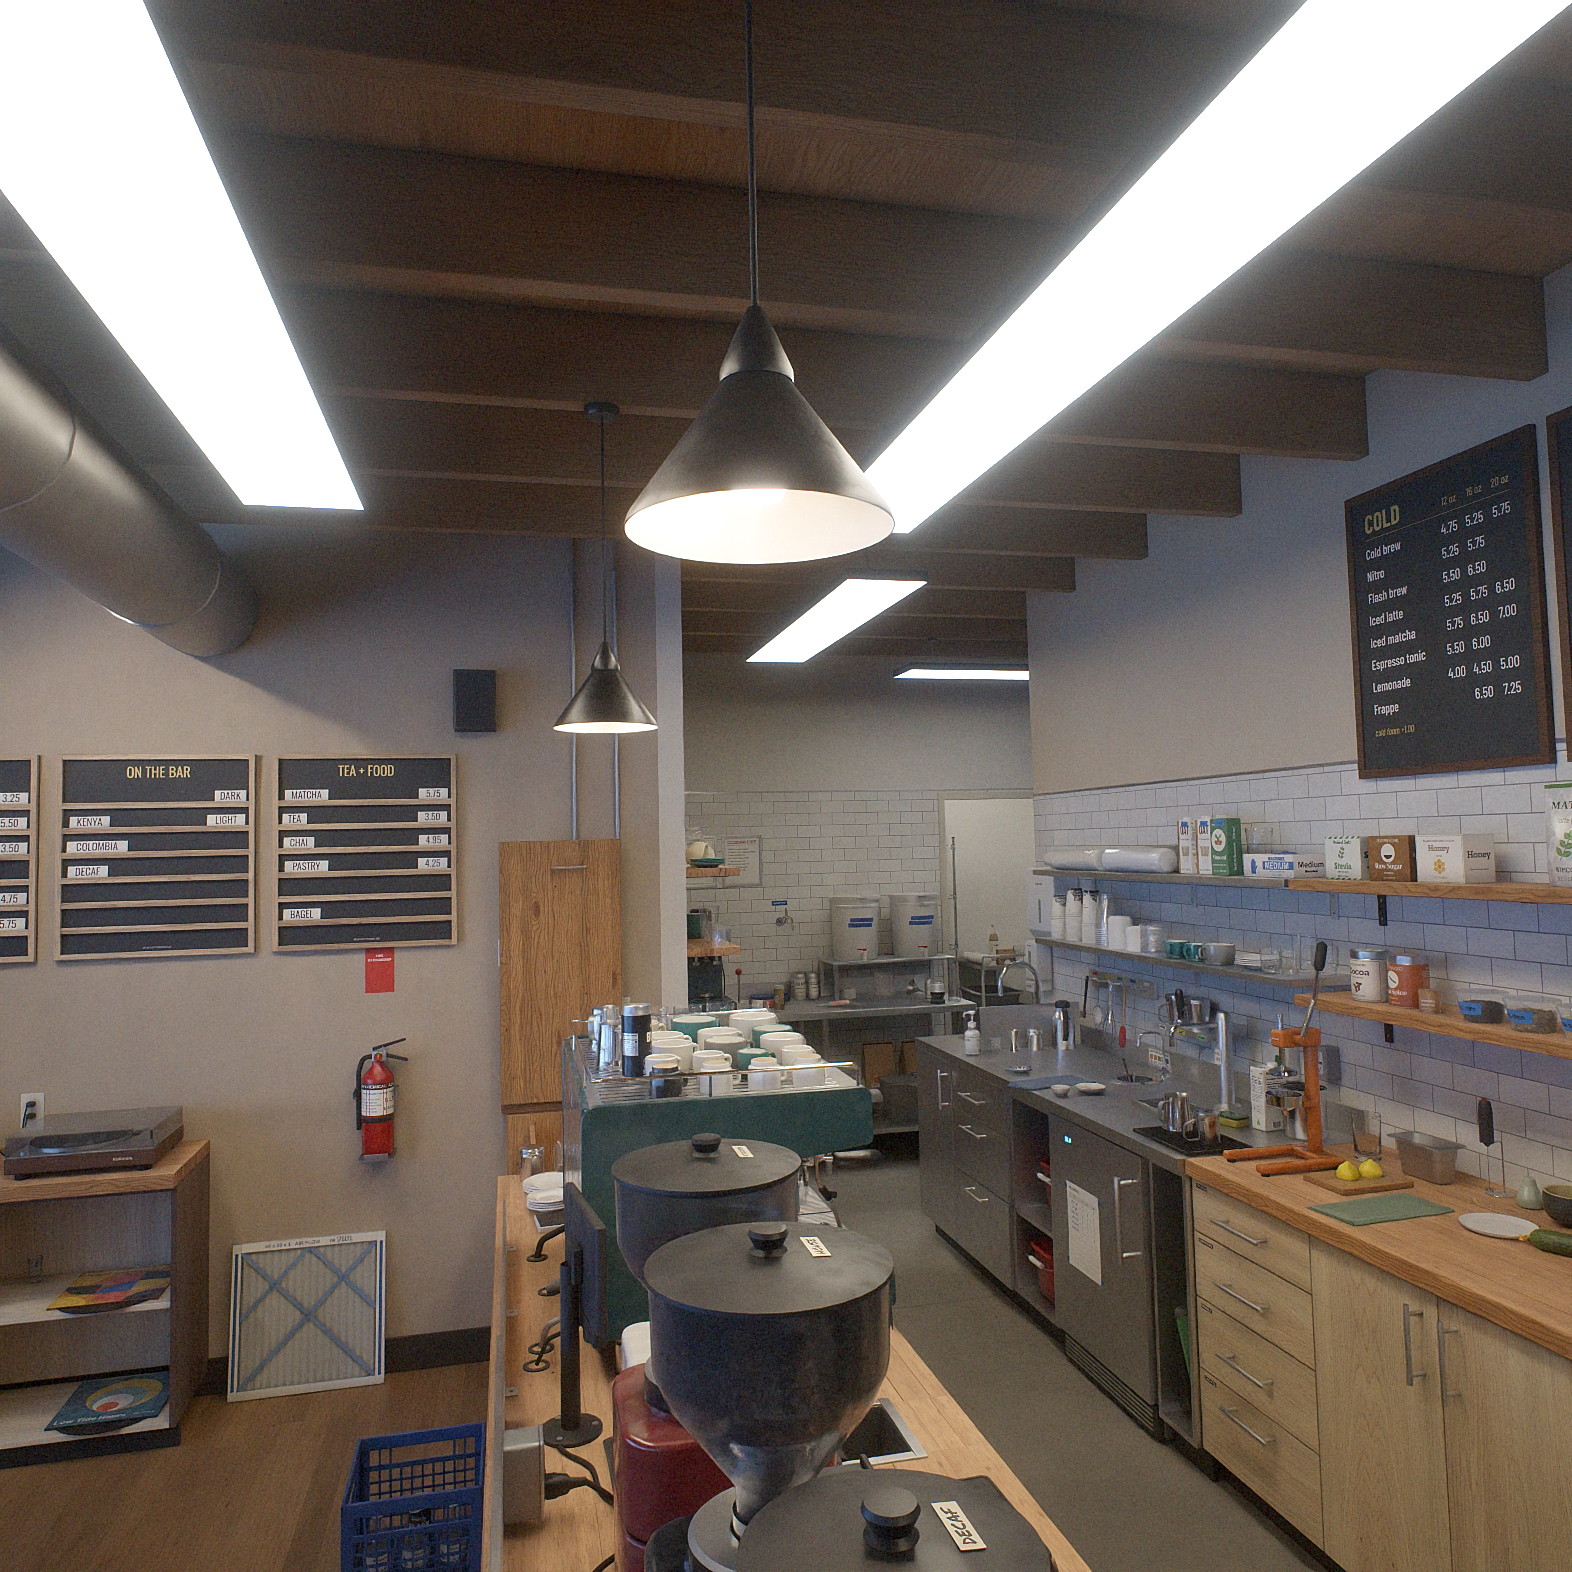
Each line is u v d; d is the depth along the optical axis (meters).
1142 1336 3.480
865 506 1.132
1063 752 5.324
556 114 2.123
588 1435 1.781
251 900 4.024
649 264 2.315
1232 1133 3.553
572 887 4.199
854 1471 0.724
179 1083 3.962
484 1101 4.191
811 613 4.592
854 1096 2.078
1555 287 2.807
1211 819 3.891
